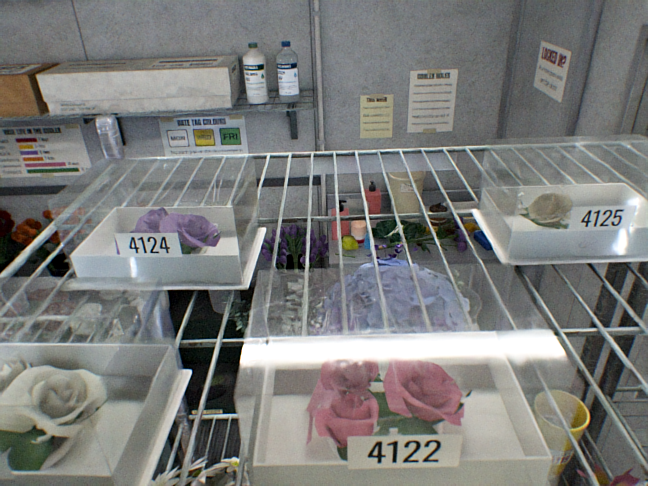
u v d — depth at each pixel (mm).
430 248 2121
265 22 2065
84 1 2024
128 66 1958
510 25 2071
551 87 1790
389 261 663
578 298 374
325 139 2319
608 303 785
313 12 2013
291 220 513
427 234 2122
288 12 2045
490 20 2061
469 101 2230
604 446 1560
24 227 2271
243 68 2157
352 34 2088
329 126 2288
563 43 1692
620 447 1472
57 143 2327
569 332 347
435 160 686
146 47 2114
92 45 2110
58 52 2124
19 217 2525
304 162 2376
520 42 2063
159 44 2108
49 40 2099
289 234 2453
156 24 2068
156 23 2066
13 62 2144
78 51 2122
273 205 2492
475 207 2418
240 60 2141
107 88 1906
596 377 1595
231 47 2114
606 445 1549
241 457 265
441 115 2261
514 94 2147
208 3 2028
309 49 2118
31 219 2325
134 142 2326
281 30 2080
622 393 1454
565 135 1697
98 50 2120
